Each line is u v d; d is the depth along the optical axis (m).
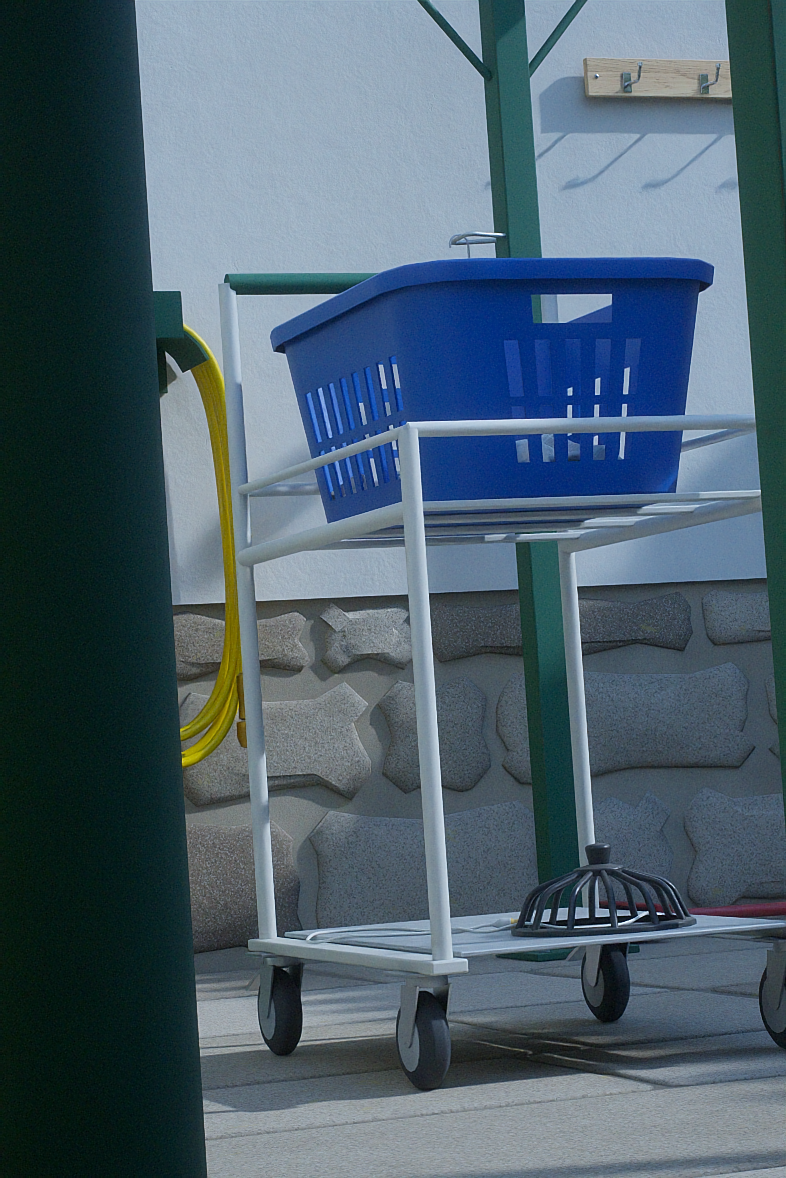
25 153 0.689
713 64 5.361
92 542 0.687
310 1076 3.217
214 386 4.900
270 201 5.076
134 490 0.696
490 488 3.076
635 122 5.329
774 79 1.874
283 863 4.998
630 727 5.235
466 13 5.230
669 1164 2.366
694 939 4.944
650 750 5.246
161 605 0.703
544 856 4.774
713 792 5.290
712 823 5.280
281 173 5.087
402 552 5.110
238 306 5.041
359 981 4.500
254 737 3.488
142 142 0.718
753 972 4.190
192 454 4.993
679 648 5.291
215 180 5.044
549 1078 3.024
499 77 4.826
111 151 0.700
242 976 4.779
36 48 0.691
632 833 5.224
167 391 4.981
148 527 0.700
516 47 4.840
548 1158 2.446
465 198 5.202
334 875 5.027
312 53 5.123
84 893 0.680
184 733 4.850
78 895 0.680
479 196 5.212
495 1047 3.377
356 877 5.038
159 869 0.692
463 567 5.147
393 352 3.123
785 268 1.868
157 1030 0.687
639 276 3.100
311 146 5.110
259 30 5.093
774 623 1.901
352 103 5.142
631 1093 2.858
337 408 3.513
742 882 5.288
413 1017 2.973
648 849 5.235
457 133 5.206
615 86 5.289
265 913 3.476
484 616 5.157
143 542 0.697
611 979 3.554
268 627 5.018
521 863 5.146
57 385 0.687
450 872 5.096
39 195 0.689
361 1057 3.365
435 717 2.950
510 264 3.048
